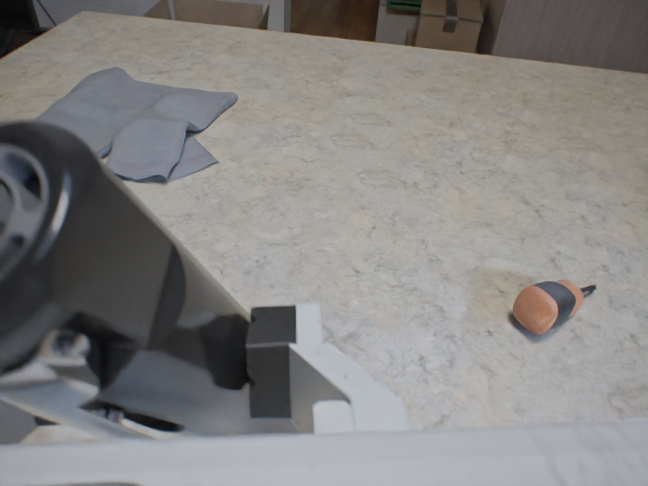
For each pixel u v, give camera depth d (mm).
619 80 791
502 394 331
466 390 332
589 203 514
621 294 413
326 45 816
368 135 592
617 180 553
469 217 480
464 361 350
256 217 457
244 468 54
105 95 608
